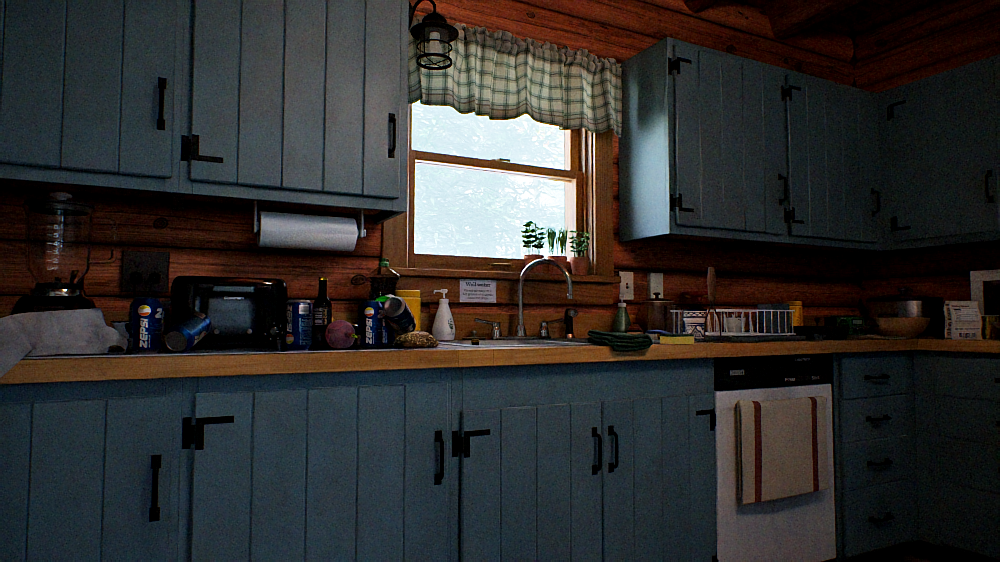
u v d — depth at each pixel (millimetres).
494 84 2361
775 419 2105
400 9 1908
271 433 1409
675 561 1923
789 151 2693
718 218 2478
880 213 2999
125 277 1809
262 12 1722
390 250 2178
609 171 2631
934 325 2841
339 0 1822
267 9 1729
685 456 1962
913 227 2845
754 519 2118
